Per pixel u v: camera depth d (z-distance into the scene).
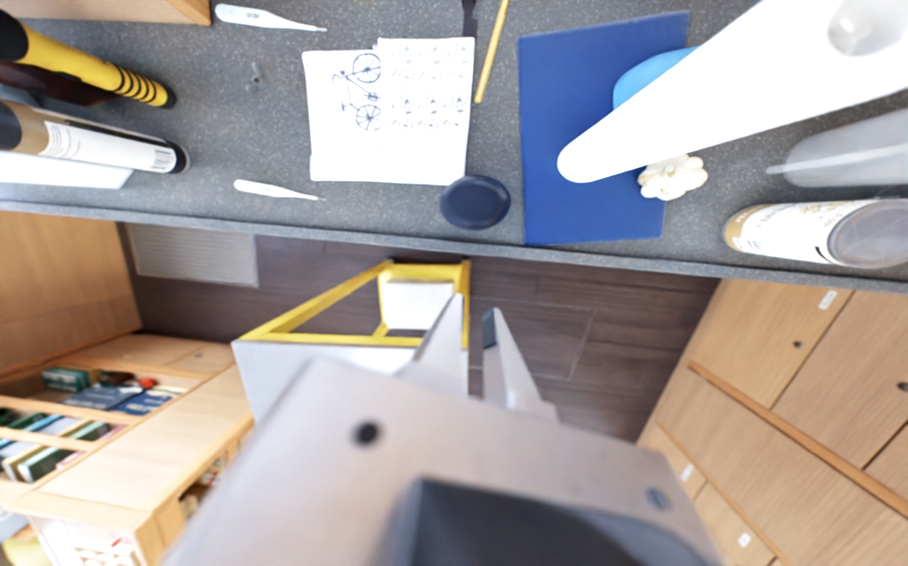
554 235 0.360
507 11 0.293
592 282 1.293
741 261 0.350
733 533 0.985
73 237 1.303
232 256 1.442
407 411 0.067
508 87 0.315
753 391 1.001
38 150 0.256
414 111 0.321
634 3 0.280
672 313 1.302
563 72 0.303
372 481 0.052
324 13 0.310
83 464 0.830
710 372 1.177
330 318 1.504
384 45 0.296
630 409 1.499
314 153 0.348
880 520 0.678
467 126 0.318
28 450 0.885
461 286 0.793
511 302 1.367
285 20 0.312
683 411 1.270
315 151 0.347
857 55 0.106
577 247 0.365
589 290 1.307
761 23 0.099
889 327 0.716
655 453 0.097
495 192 0.272
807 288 0.898
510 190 0.350
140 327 1.647
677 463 1.254
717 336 1.171
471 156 0.342
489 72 0.312
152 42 0.337
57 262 1.266
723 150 0.314
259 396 0.483
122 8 0.308
